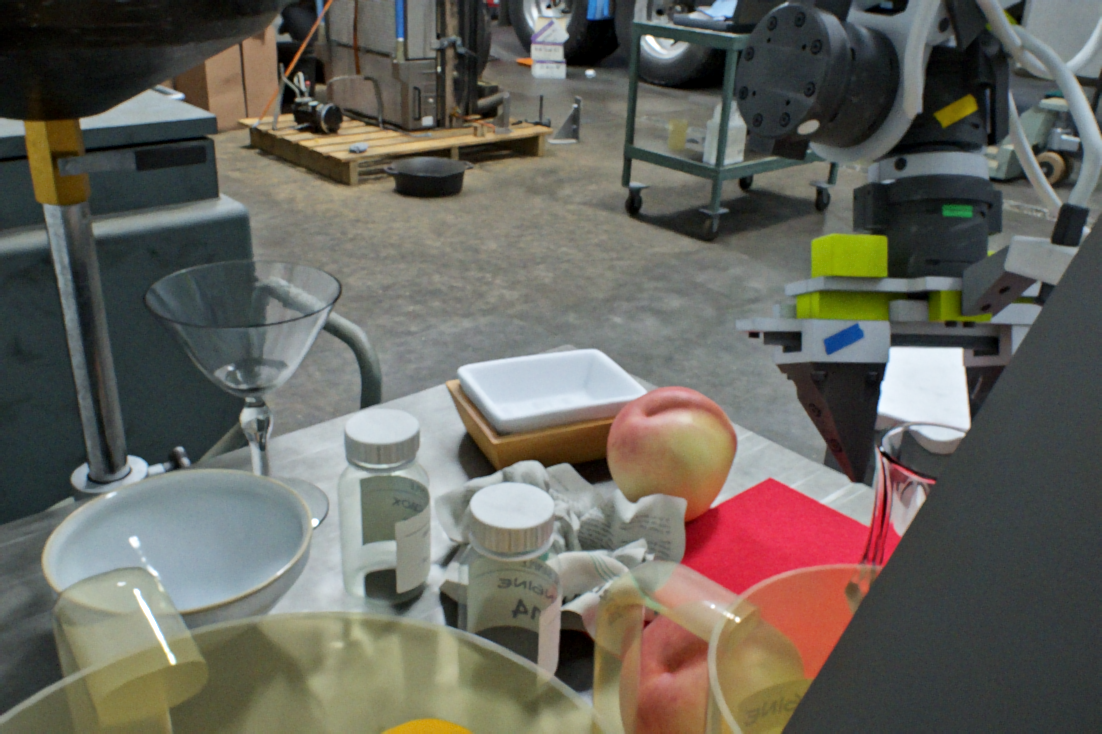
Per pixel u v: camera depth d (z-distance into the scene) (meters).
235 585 0.525
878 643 0.050
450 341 3.134
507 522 0.441
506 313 3.373
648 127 6.451
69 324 0.910
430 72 5.232
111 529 0.516
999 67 0.482
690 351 3.149
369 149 4.894
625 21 8.080
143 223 1.285
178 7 0.700
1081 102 0.435
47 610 0.523
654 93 7.698
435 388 0.785
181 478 0.538
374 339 3.121
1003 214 4.861
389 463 0.506
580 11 8.423
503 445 0.639
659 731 0.399
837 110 0.453
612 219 4.470
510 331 3.231
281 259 3.771
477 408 0.679
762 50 0.470
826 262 0.478
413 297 3.470
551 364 0.730
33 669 0.484
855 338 0.479
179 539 0.534
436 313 3.344
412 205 4.528
